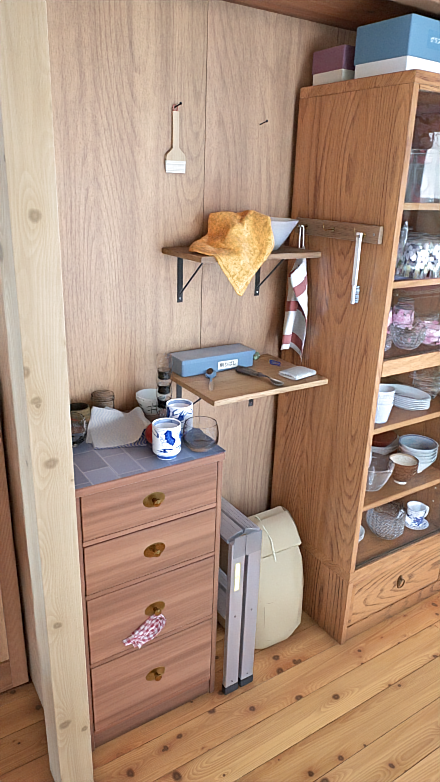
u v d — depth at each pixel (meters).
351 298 1.575
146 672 1.538
